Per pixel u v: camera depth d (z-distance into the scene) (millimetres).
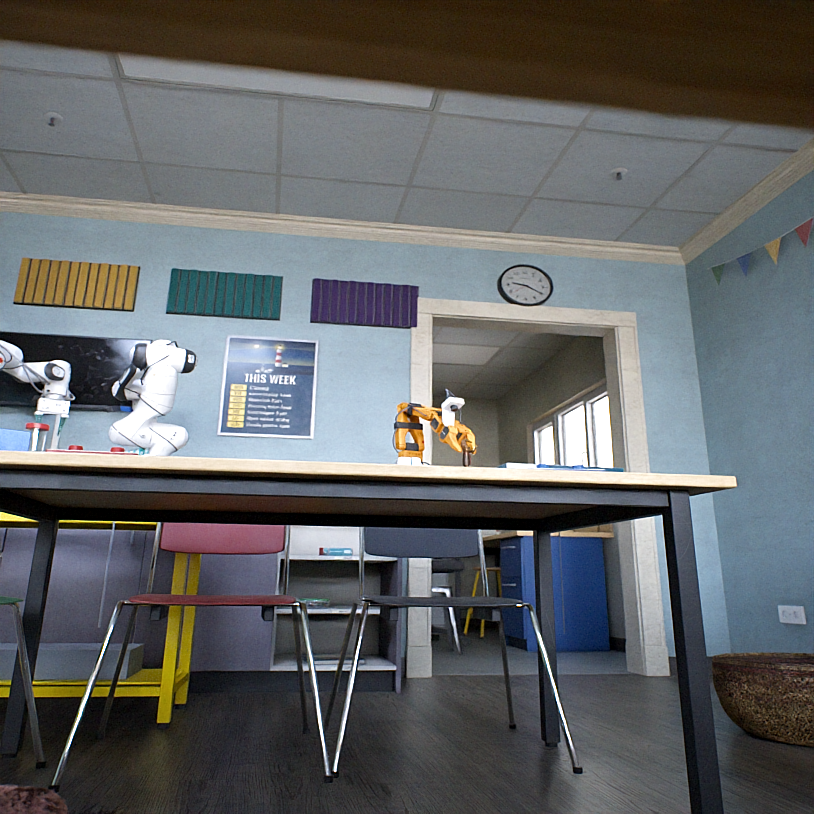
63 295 3710
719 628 3725
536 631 1896
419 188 3709
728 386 3878
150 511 2037
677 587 1417
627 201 3815
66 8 266
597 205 3860
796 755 1939
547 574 2145
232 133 3270
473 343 6118
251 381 3740
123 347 3637
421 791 1563
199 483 1341
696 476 1435
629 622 3771
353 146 3359
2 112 3140
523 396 7122
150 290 3826
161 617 1827
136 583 2887
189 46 282
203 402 3683
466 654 4509
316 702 1704
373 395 3833
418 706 2621
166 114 3142
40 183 3705
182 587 2300
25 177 3651
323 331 3902
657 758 1886
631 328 4176
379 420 3795
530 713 2510
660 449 3987
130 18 270
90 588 2856
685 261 4360
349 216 4005
